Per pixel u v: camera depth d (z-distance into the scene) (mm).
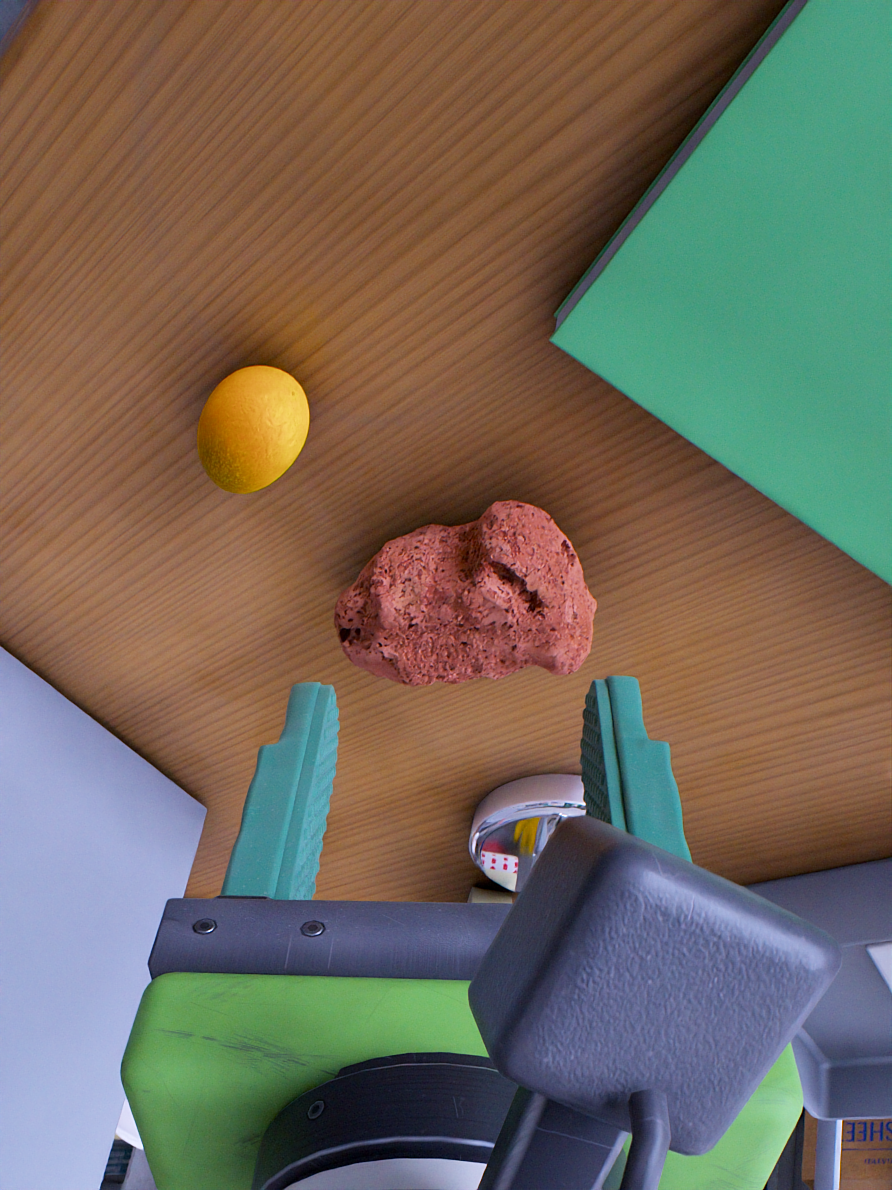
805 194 207
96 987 429
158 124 230
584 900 86
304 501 315
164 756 458
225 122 226
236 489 287
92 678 418
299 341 269
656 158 215
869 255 215
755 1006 87
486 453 287
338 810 467
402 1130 145
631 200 223
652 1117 86
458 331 257
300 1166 153
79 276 265
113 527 341
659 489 285
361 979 177
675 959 86
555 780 407
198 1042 170
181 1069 168
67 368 291
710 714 361
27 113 233
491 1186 115
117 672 411
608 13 196
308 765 242
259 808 231
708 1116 92
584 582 320
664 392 250
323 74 215
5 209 254
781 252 218
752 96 195
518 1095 110
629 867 84
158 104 226
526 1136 108
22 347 288
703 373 244
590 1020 89
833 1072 585
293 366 275
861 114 194
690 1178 167
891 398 240
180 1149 182
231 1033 171
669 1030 89
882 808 386
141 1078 170
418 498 305
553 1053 90
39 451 319
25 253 263
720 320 233
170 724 435
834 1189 1275
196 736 439
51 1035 411
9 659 407
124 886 443
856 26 183
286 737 250
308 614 358
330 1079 164
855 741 357
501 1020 93
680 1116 92
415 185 230
